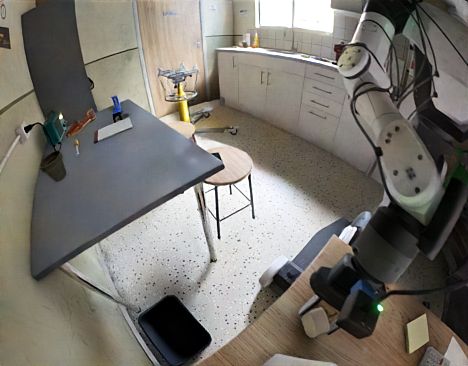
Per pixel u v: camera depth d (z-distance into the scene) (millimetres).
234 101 2687
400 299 248
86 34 1300
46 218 445
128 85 2065
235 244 1188
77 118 1181
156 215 1373
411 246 140
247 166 1017
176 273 1050
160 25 1817
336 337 233
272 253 1127
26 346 118
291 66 1643
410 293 89
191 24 2054
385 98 220
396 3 157
